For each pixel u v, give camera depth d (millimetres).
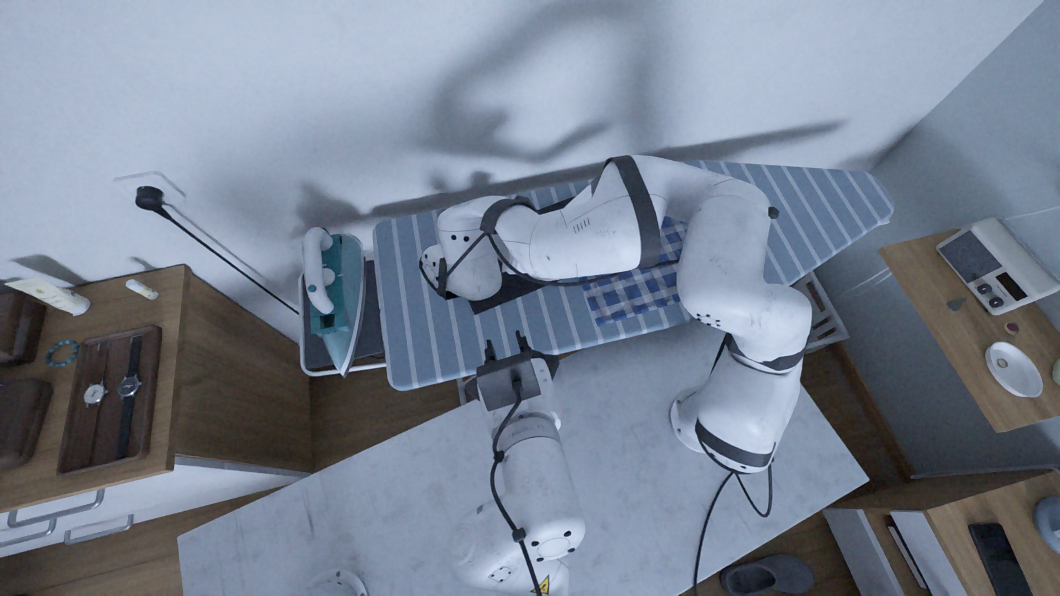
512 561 473
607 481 883
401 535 843
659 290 947
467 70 788
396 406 1703
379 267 970
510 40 757
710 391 576
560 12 735
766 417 538
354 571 819
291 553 831
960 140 1197
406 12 676
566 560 529
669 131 1064
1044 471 1137
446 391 1727
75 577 1470
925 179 1309
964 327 1080
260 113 766
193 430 985
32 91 648
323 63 715
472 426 927
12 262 931
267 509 862
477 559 470
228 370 1158
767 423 539
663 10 777
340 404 1706
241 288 1213
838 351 1771
